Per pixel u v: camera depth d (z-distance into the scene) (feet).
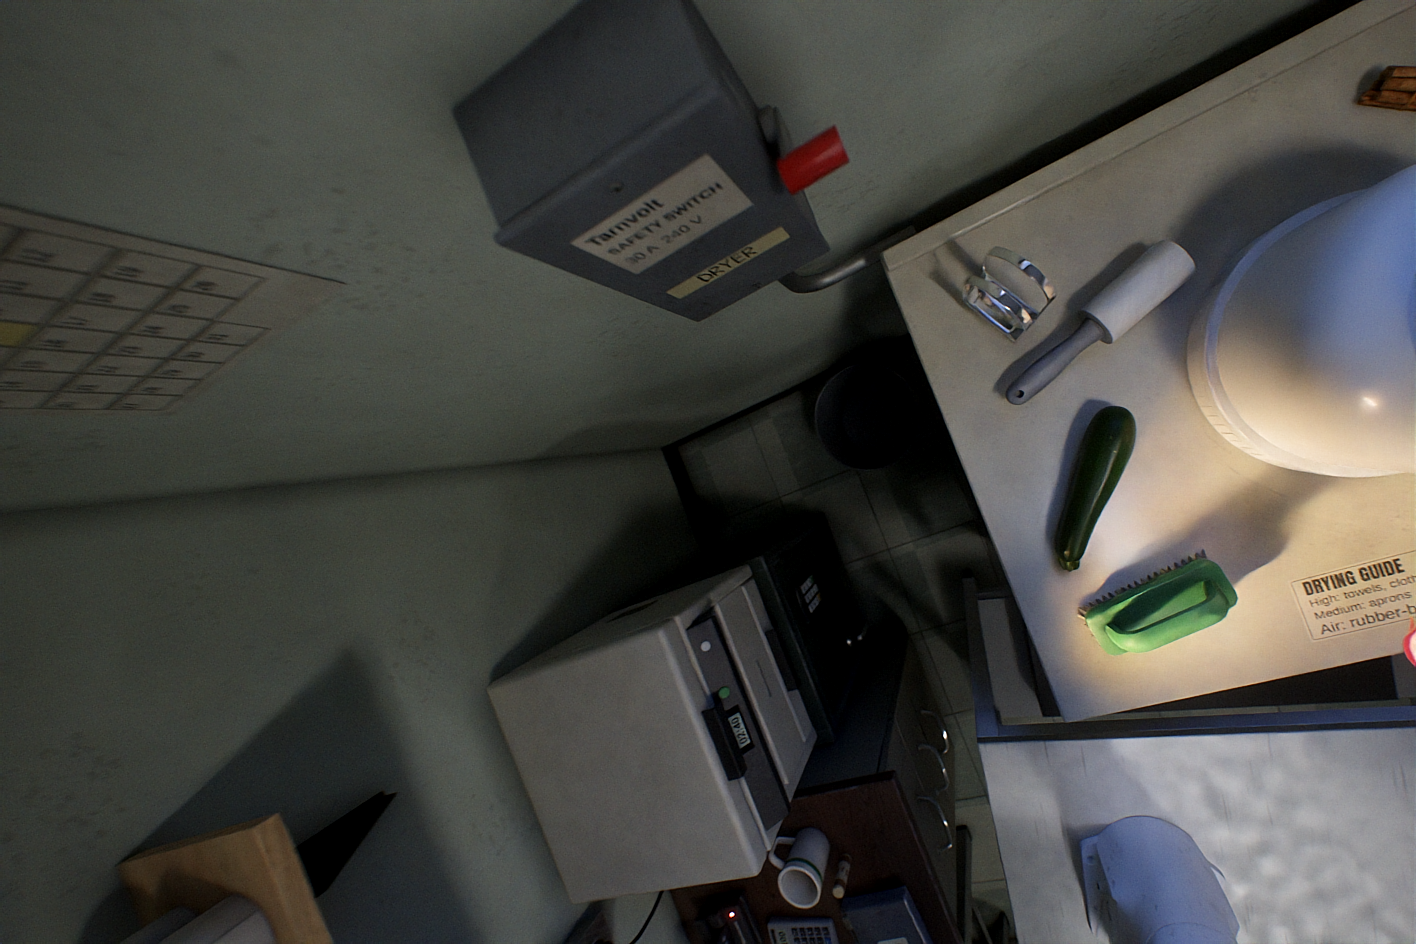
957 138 1.780
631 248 1.140
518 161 0.935
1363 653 1.732
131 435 1.574
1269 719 2.223
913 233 2.184
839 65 1.241
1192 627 1.600
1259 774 2.165
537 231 0.965
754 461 5.722
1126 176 1.765
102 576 1.862
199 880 1.547
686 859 2.590
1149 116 1.696
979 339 1.950
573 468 4.284
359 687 2.431
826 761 3.577
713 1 0.963
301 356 1.524
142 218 0.938
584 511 4.219
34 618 1.703
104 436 1.526
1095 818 2.366
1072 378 1.879
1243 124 1.663
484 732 2.873
